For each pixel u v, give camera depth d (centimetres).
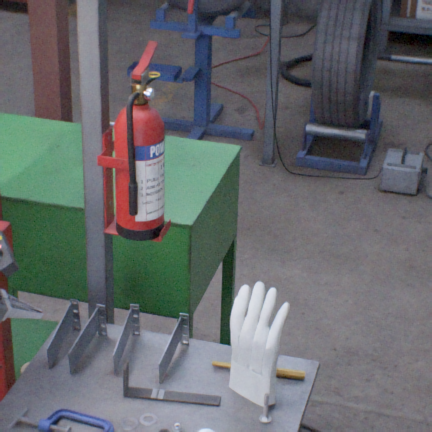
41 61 360.1
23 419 209.6
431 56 653.4
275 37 479.3
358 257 435.1
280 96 588.9
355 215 467.3
